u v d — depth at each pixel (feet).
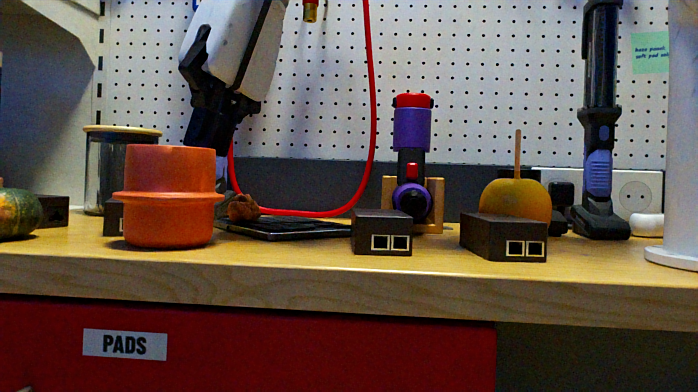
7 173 2.892
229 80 1.587
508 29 2.679
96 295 1.269
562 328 2.643
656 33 2.618
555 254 1.583
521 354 2.658
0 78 2.329
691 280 1.218
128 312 1.269
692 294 1.158
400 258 1.397
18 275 1.286
